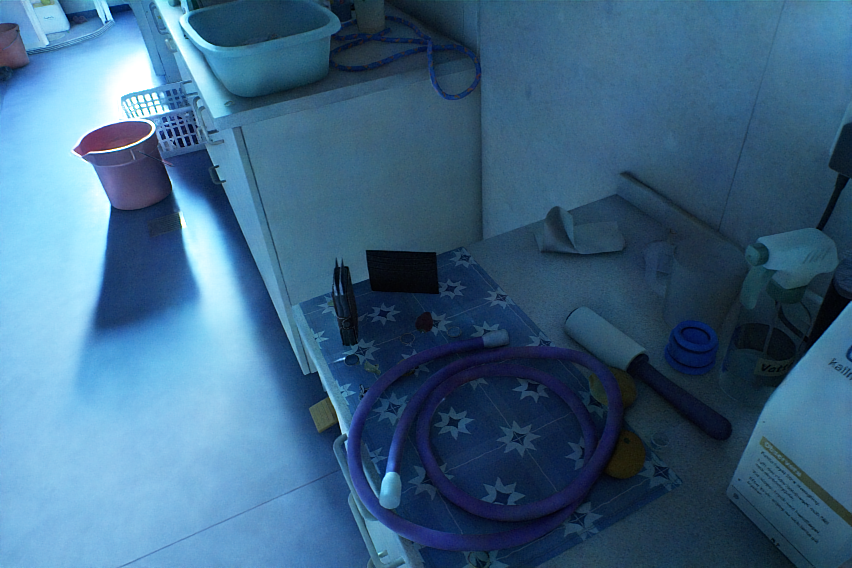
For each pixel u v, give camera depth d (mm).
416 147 1438
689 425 683
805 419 484
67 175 2997
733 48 777
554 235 947
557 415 704
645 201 1003
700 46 822
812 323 785
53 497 1580
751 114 784
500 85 1339
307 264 1486
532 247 962
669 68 884
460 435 690
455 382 735
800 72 707
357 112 1321
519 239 981
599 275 898
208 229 2532
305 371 1687
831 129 695
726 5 766
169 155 3066
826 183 722
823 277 767
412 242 1597
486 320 836
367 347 810
